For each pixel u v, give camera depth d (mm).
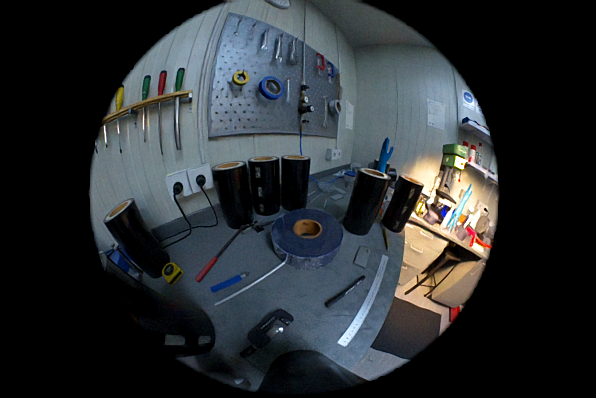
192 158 321
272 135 530
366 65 659
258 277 253
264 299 199
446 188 510
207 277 217
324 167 962
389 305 143
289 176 459
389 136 907
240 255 309
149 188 214
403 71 412
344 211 540
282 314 159
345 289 220
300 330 133
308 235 405
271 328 134
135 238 98
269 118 461
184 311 73
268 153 556
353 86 862
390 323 368
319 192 718
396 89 601
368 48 480
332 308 178
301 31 262
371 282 222
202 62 159
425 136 595
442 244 353
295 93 484
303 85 443
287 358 56
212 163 387
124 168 109
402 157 874
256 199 464
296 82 453
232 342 83
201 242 322
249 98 358
